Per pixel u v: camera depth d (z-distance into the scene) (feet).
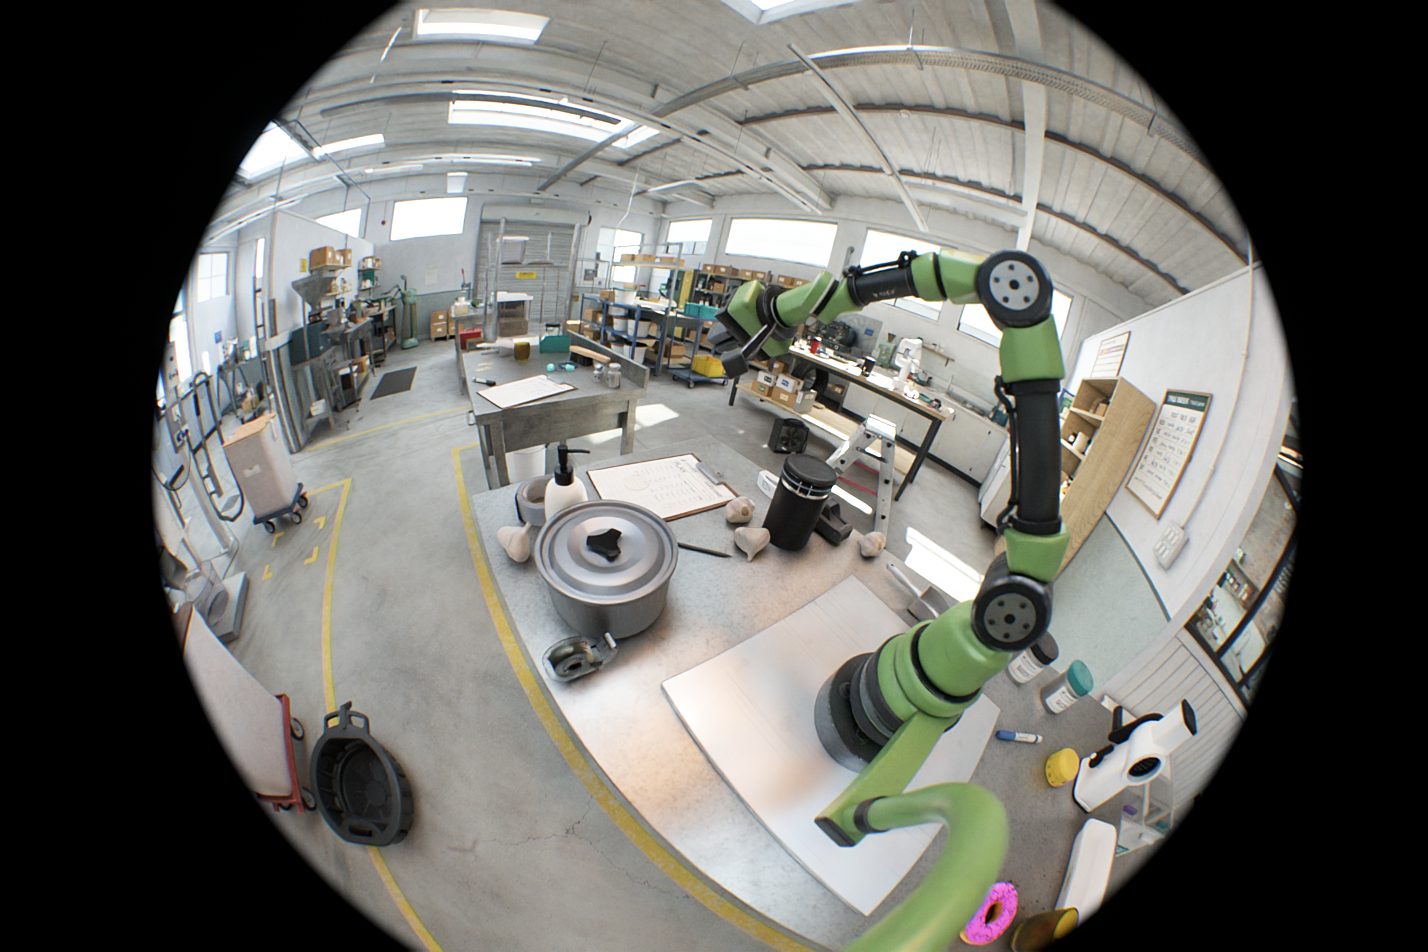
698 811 0.739
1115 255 4.004
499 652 3.177
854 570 2.072
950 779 0.784
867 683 0.940
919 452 8.261
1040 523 0.551
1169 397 1.871
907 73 2.885
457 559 4.098
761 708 1.122
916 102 3.938
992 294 0.536
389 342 11.935
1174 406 1.714
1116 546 2.826
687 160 12.841
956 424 11.957
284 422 3.199
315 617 1.836
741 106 6.723
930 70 2.380
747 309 1.132
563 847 1.434
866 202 12.730
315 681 1.188
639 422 9.899
